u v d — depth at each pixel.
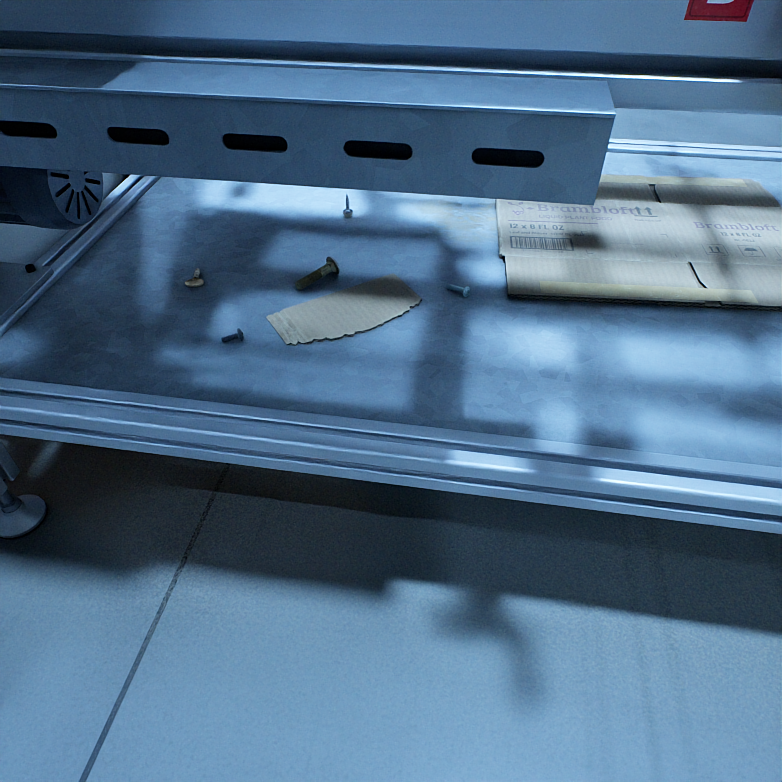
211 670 0.596
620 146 0.963
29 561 0.685
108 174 1.077
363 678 0.589
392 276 0.705
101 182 0.594
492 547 0.693
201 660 0.603
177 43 0.322
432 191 0.295
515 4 0.275
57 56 0.325
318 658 0.604
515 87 0.281
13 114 0.303
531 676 0.589
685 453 0.512
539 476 0.491
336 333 0.629
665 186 0.860
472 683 0.585
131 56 0.319
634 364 0.595
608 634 0.618
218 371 0.593
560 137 0.268
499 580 0.663
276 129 0.286
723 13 0.264
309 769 0.534
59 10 0.309
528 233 0.767
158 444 0.548
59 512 0.733
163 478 0.769
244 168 0.303
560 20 0.276
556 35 0.281
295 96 0.275
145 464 0.786
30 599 0.652
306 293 0.688
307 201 0.851
